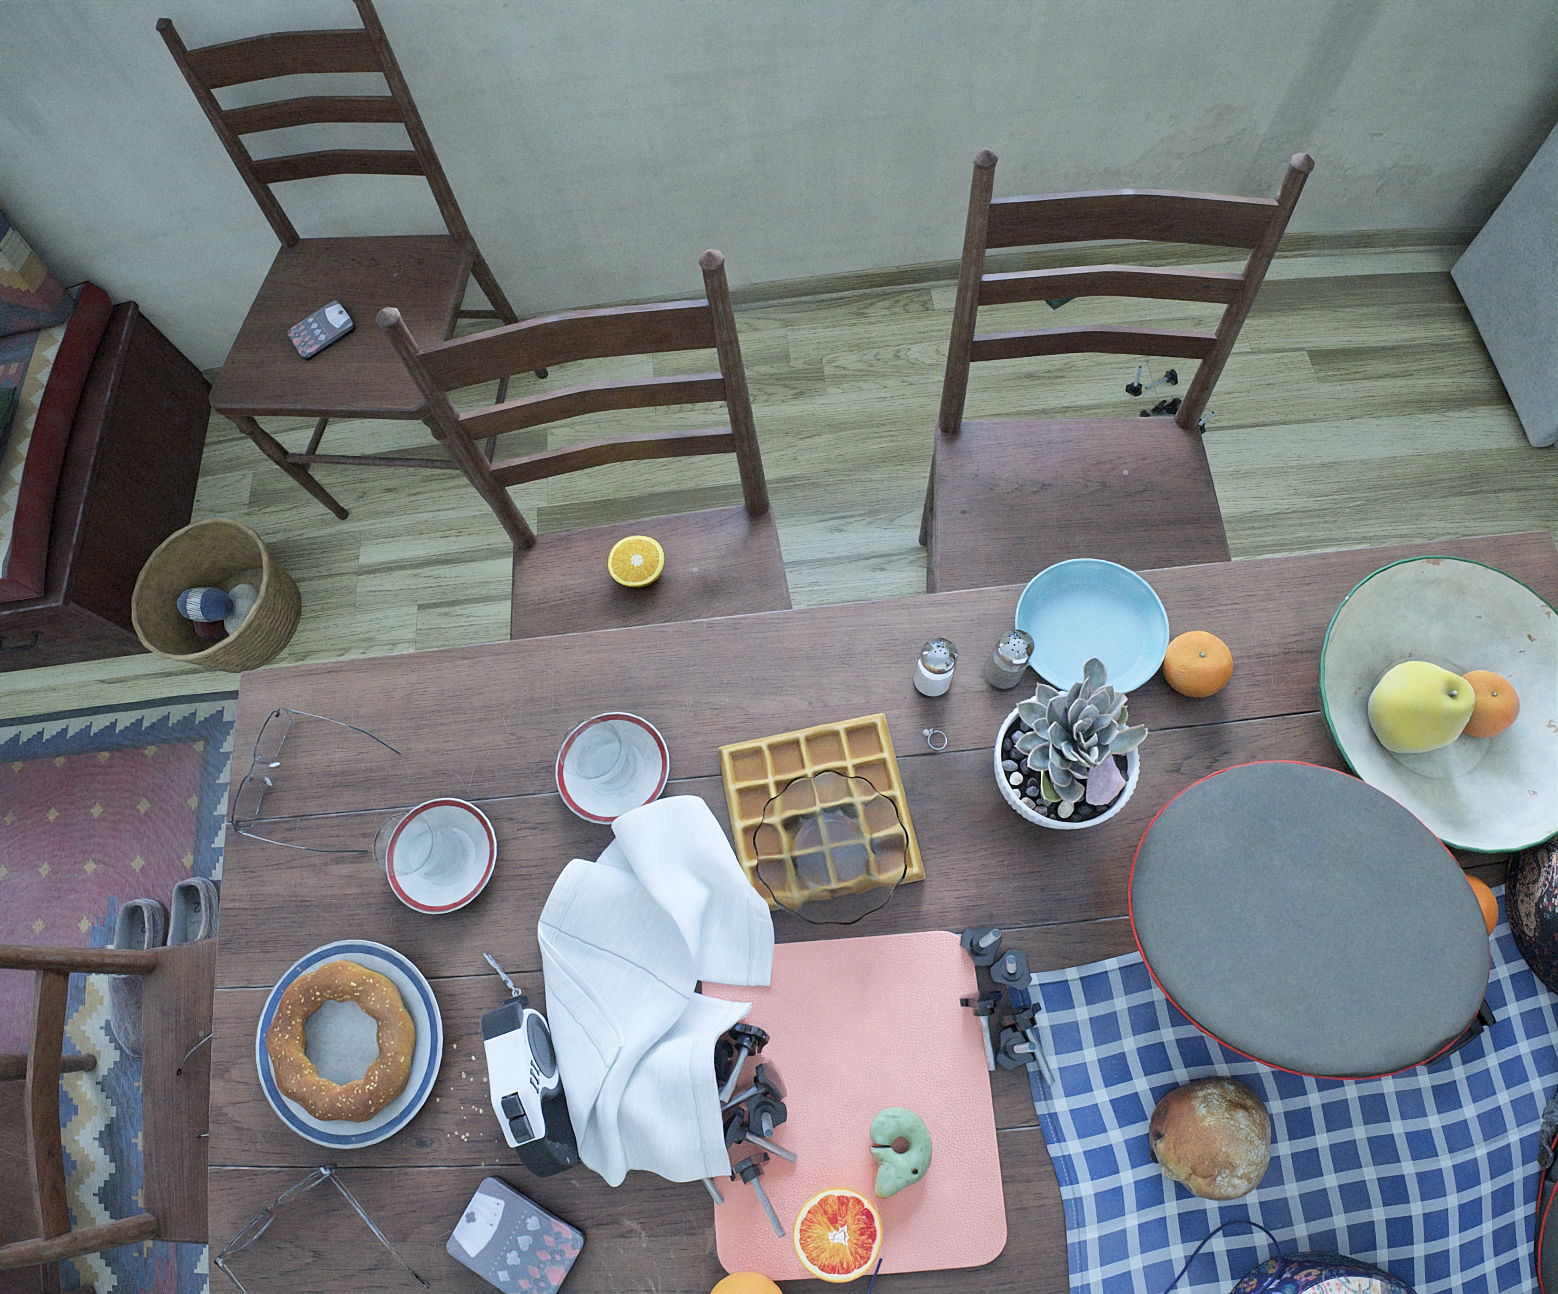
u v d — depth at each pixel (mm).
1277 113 1575
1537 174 1509
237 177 1521
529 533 1297
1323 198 1784
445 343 970
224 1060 815
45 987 985
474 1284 735
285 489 1932
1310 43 1426
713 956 807
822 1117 759
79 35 1197
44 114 1314
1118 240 1890
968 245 1026
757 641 915
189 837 1675
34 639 1654
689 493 1841
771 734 881
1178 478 1268
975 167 939
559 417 1105
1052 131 1610
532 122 1507
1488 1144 699
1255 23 1392
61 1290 1396
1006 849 826
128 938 1591
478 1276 737
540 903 844
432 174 1407
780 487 1829
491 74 1407
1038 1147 740
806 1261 685
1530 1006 733
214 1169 781
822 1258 685
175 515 1876
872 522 1785
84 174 1448
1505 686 781
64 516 1578
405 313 1490
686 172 1646
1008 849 826
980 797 844
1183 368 1847
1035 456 1298
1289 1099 731
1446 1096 717
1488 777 794
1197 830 751
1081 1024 769
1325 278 1902
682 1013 796
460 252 1526
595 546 1307
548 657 928
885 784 844
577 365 1974
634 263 1853
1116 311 1909
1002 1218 720
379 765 903
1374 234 1868
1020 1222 721
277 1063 768
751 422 1132
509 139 1534
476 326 1965
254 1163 781
